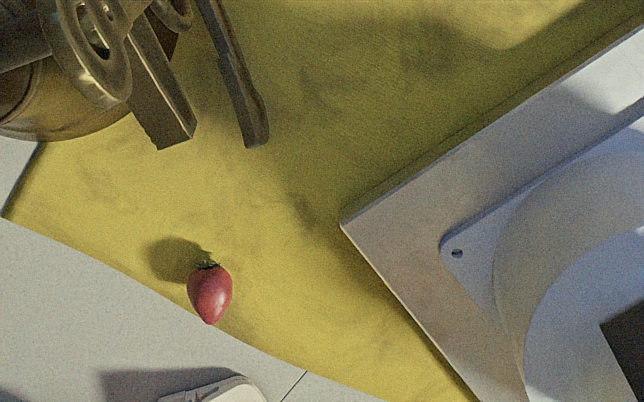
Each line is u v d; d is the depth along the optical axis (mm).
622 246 386
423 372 512
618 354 61
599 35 460
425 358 510
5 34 335
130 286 525
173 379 535
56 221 521
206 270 499
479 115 477
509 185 464
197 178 505
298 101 488
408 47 474
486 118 468
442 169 467
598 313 390
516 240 444
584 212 412
